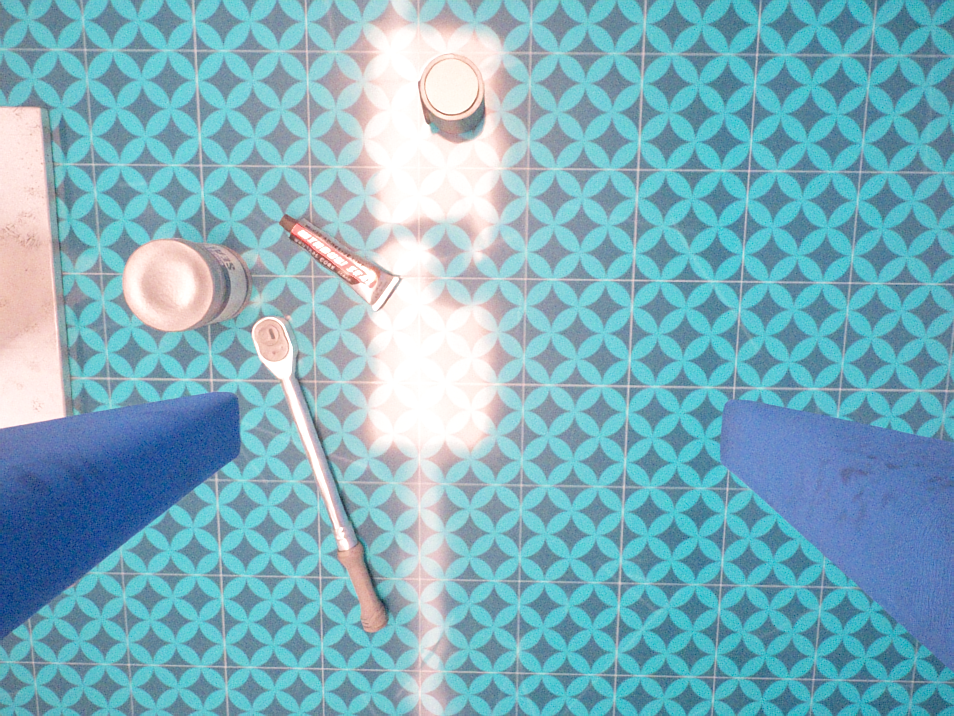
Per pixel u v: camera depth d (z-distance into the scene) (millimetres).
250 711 623
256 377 576
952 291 555
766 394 570
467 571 599
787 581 595
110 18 535
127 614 611
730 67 532
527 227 553
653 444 579
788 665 607
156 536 599
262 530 597
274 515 594
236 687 620
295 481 589
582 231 553
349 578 602
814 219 548
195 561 602
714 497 585
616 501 587
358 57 536
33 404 570
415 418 579
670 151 542
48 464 59
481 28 531
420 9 530
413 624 607
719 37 529
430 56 535
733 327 563
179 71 540
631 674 611
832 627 601
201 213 556
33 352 564
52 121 548
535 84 537
